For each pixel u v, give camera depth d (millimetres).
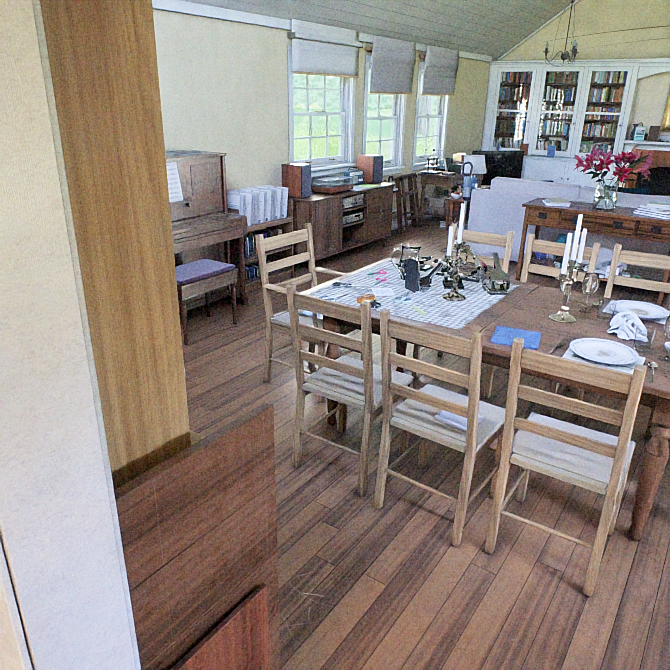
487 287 3218
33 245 699
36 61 654
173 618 1218
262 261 3529
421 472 2940
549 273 3645
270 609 1538
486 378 3642
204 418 3388
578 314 2916
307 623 2084
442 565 2356
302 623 2084
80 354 786
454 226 3915
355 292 3171
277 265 3650
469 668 1932
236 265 5381
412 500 2733
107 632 945
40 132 675
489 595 2218
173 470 1117
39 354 737
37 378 742
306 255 3862
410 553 2415
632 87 8791
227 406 3523
